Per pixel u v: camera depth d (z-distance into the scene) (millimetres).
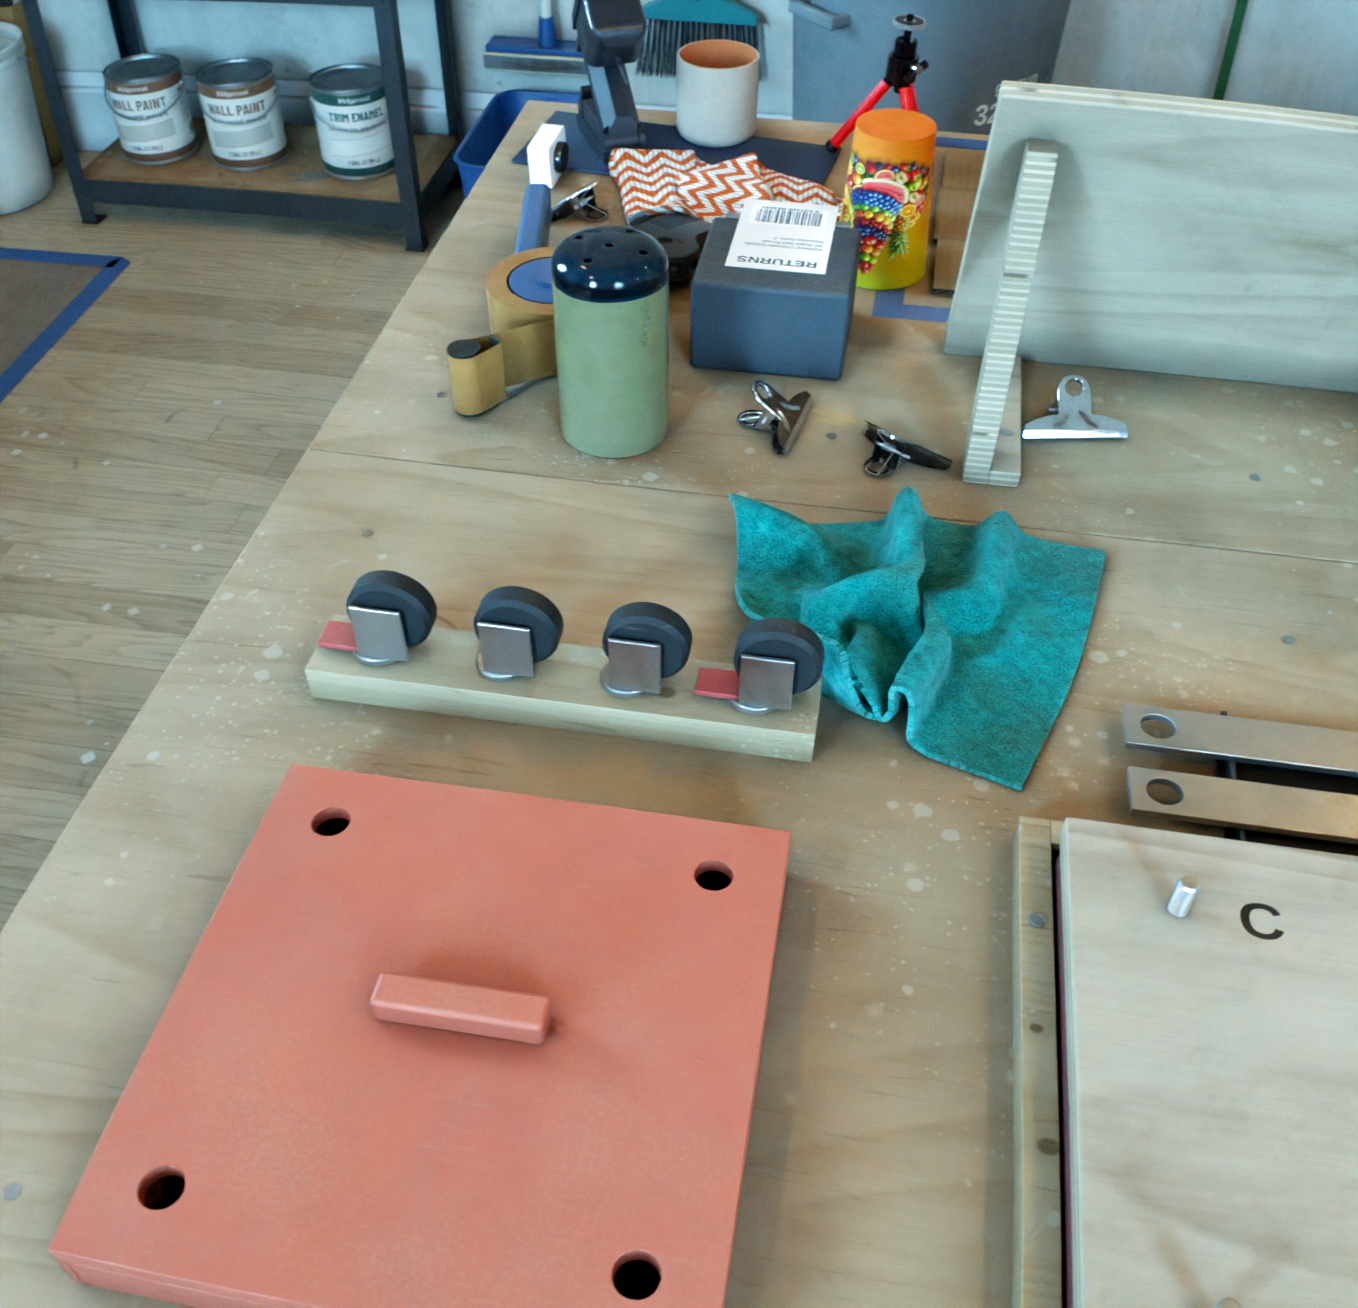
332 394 2584
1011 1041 653
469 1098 594
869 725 800
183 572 2213
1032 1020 637
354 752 783
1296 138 771
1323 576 898
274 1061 607
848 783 768
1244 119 763
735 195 1250
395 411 1030
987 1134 620
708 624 863
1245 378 1056
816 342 1040
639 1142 580
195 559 2236
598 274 893
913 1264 578
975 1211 595
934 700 805
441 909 664
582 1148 578
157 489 2370
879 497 958
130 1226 553
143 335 2730
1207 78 2807
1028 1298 547
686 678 794
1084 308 991
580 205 1242
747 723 768
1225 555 913
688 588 887
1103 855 673
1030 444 1003
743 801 758
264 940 652
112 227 3061
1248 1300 520
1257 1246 535
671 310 1139
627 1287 571
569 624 862
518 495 958
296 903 667
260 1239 550
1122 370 1074
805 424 1021
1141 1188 553
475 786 765
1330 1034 603
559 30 2975
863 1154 613
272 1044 613
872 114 1115
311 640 850
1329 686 825
